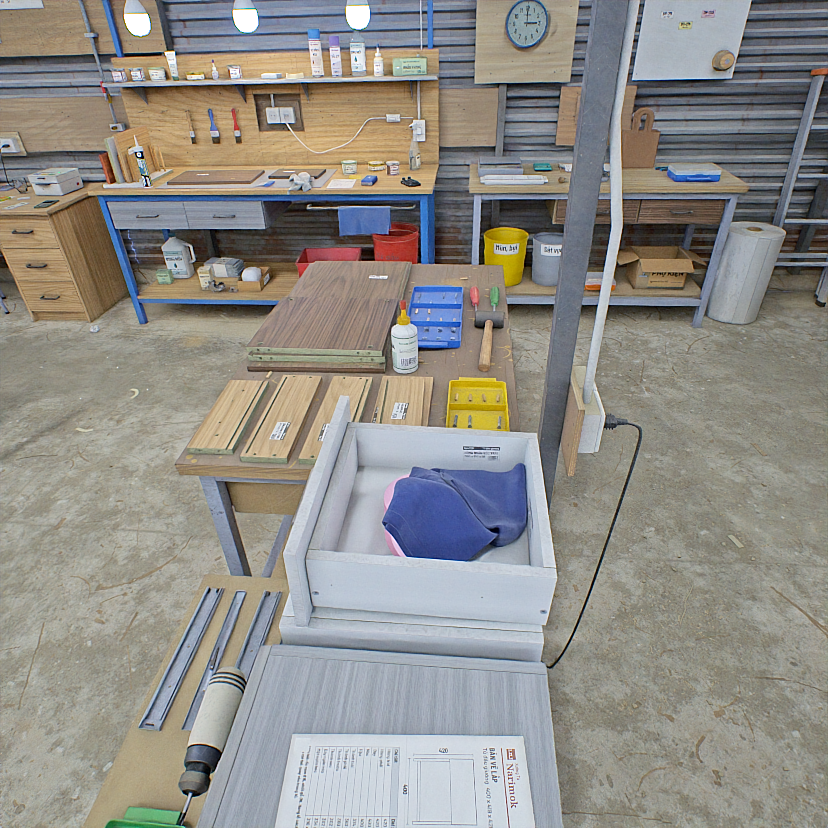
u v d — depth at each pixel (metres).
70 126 3.741
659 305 3.472
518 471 1.041
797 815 1.382
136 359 3.373
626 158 3.390
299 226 4.069
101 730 1.594
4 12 3.386
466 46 3.372
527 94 3.415
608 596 1.918
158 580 2.022
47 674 1.737
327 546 0.878
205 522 2.252
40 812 1.429
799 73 3.298
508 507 1.003
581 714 1.597
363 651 0.824
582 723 1.576
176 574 2.042
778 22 3.171
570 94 3.378
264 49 3.457
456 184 3.826
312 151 3.578
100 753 1.543
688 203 3.142
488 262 3.594
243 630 1.335
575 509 2.259
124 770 1.089
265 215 3.290
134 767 1.093
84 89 3.696
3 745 1.566
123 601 1.951
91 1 3.315
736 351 3.267
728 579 1.962
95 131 3.746
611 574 1.993
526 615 0.841
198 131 3.624
